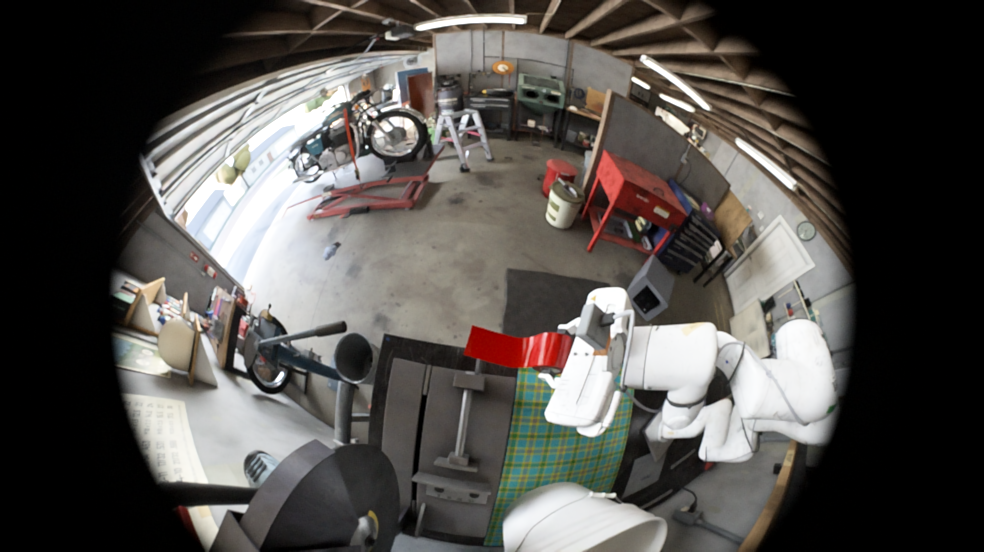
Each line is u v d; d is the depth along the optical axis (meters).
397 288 1.658
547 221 1.954
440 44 1.048
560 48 0.919
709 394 0.423
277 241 2.049
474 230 1.890
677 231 1.213
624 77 0.976
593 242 1.687
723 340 0.128
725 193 0.673
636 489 0.322
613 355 0.228
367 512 0.123
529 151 2.601
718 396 0.398
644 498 0.283
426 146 1.523
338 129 1.071
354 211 1.818
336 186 1.630
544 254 1.790
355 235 1.916
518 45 1.054
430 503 0.321
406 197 2.057
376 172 1.645
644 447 0.407
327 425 1.149
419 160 1.677
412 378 0.464
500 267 1.732
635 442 0.424
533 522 0.219
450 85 1.827
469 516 0.305
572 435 0.464
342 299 1.619
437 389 0.455
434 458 0.384
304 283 1.696
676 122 1.503
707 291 1.690
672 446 0.372
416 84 1.783
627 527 0.076
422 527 0.257
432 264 1.745
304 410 1.151
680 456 0.331
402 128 1.366
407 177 1.562
